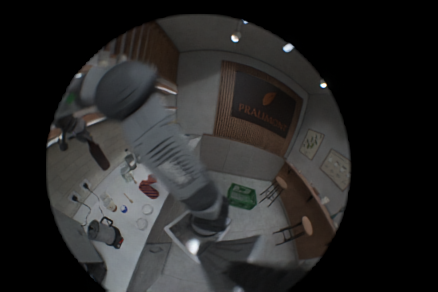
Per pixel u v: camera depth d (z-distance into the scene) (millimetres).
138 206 381
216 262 86
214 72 756
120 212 302
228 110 1207
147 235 260
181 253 656
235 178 2003
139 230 266
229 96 1012
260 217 1083
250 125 1242
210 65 659
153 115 72
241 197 1519
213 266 77
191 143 1250
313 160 458
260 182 1912
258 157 1611
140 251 175
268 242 623
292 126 815
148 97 59
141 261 160
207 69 731
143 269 140
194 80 930
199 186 130
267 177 1870
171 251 657
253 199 1304
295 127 785
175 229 283
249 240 75
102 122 252
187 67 731
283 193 1263
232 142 1586
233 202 1302
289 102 549
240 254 63
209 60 578
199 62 634
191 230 288
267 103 815
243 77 666
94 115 120
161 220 458
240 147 1604
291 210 817
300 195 695
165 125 81
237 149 1651
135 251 163
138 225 280
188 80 939
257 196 1519
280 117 859
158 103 68
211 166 2092
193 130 1626
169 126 84
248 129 1317
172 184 111
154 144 84
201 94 1114
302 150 756
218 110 1254
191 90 1082
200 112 1357
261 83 611
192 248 218
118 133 453
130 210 341
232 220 1118
